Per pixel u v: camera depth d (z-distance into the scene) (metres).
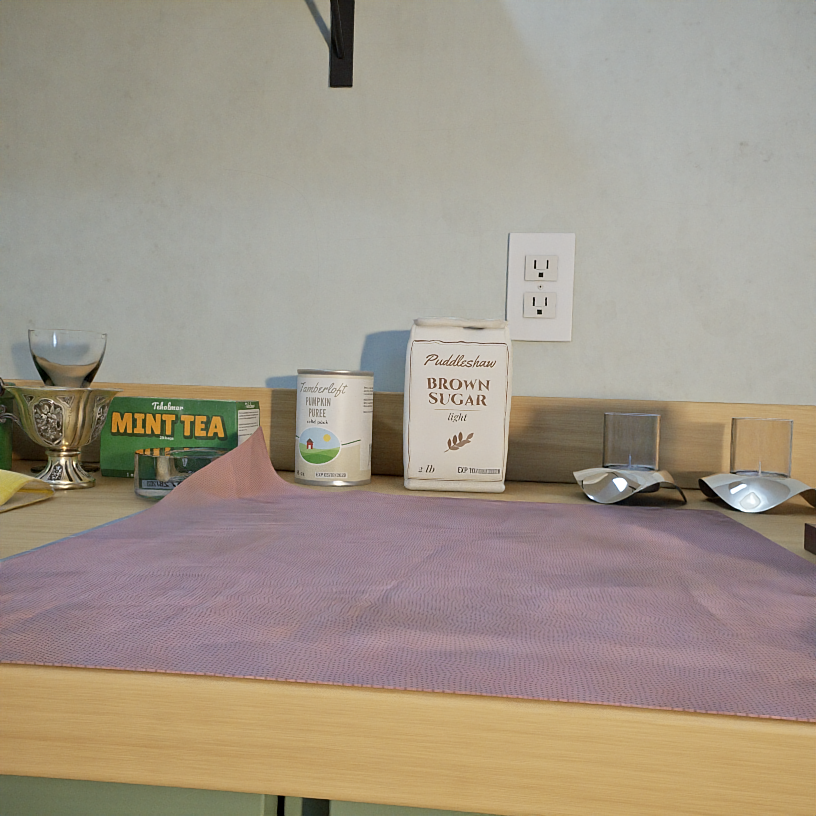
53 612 0.314
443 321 0.719
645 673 0.270
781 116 0.803
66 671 0.263
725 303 0.813
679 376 0.820
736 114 0.807
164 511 0.554
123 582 0.362
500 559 0.436
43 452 0.876
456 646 0.289
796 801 0.238
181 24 0.867
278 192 0.860
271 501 0.619
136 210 0.878
